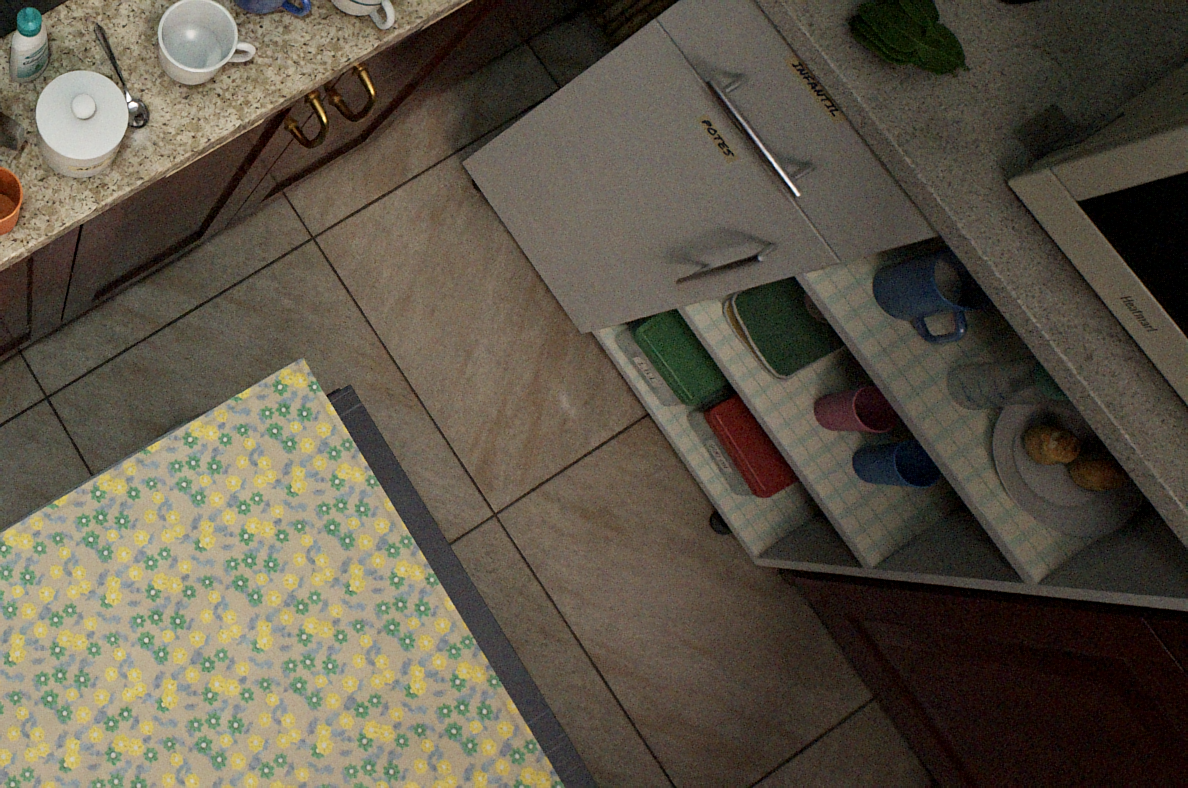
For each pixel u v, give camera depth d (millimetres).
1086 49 1111
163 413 1891
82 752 1014
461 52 1511
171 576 1051
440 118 2020
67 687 1027
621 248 1605
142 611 1043
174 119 1061
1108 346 1042
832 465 1529
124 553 1055
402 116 2020
